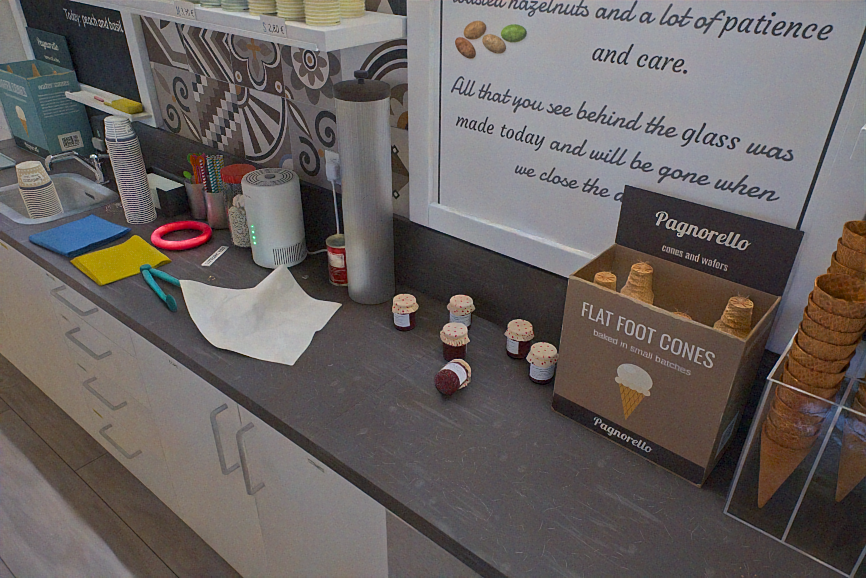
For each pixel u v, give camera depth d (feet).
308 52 5.134
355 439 3.837
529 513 3.383
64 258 5.754
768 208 3.342
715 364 3.187
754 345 3.257
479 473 3.616
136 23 6.504
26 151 8.165
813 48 2.953
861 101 2.874
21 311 7.291
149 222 6.420
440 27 4.195
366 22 4.128
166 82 6.673
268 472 4.636
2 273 7.148
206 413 4.956
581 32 3.606
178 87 6.565
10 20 8.201
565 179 4.042
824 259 3.222
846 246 2.892
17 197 7.179
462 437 3.859
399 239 5.228
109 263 5.645
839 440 3.563
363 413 4.033
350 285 5.132
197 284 5.071
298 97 5.430
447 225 4.787
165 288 5.325
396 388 4.245
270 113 5.763
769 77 3.107
